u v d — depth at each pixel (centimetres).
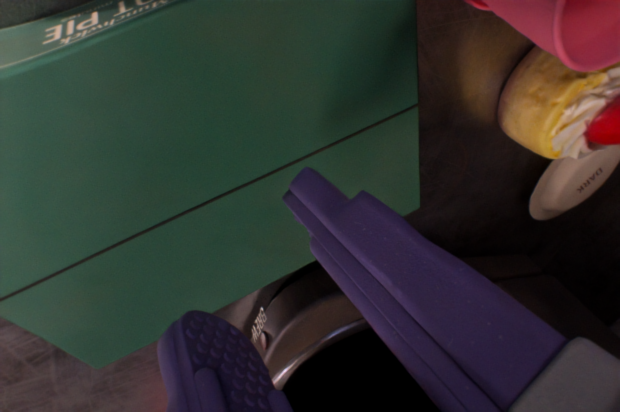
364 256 6.7
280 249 19.2
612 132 21.2
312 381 27.9
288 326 25.7
